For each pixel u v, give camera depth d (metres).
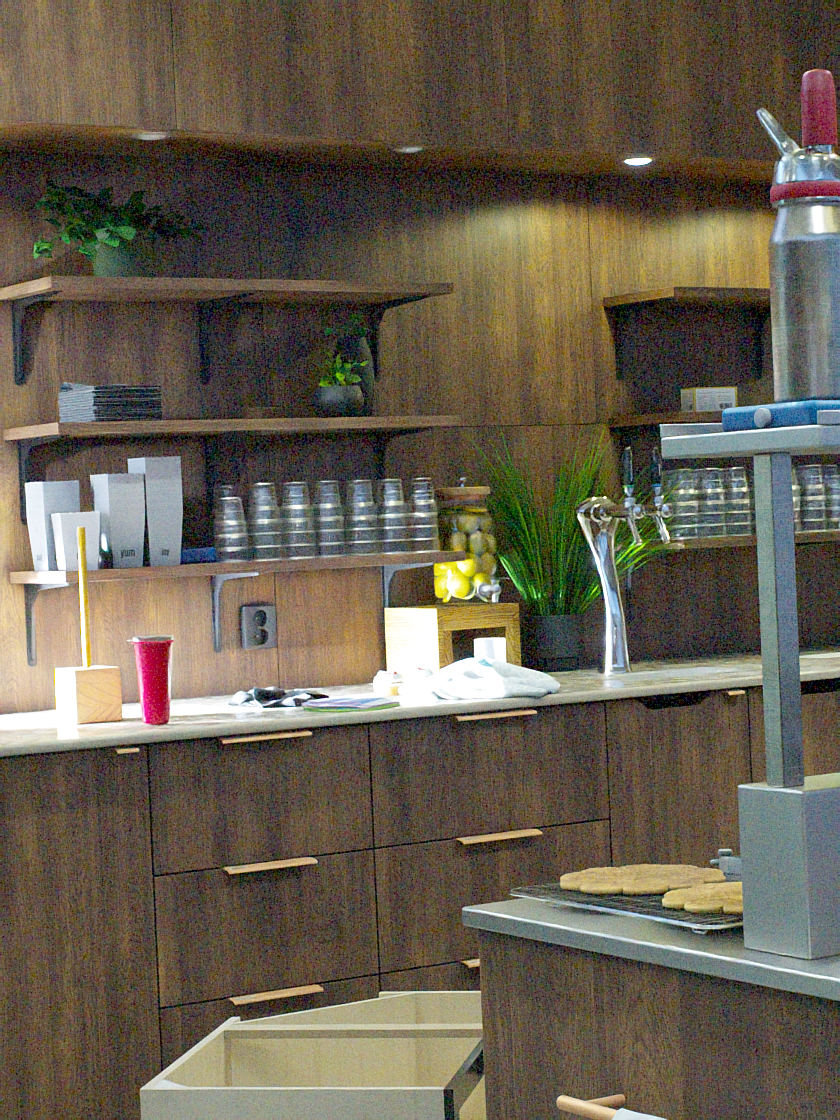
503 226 6.210
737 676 5.658
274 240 5.860
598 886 2.548
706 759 5.590
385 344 6.022
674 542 6.173
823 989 2.149
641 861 5.490
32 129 5.232
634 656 6.415
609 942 2.403
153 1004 4.850
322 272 5.929
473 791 5.254
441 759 5.212
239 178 5.812
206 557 5.552
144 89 5.279
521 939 2.549
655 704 6.393
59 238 5.567
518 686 5.304
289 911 5.014
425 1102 3.095
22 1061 4.702
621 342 6.382
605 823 5.438
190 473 5.736
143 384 5.674
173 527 5.446
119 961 4.812
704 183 6.554
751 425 2.310
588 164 6.125
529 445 6.245
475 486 6.157
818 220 2.291
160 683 4.949
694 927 2.350
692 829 5.567
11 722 5.219
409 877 5.167
